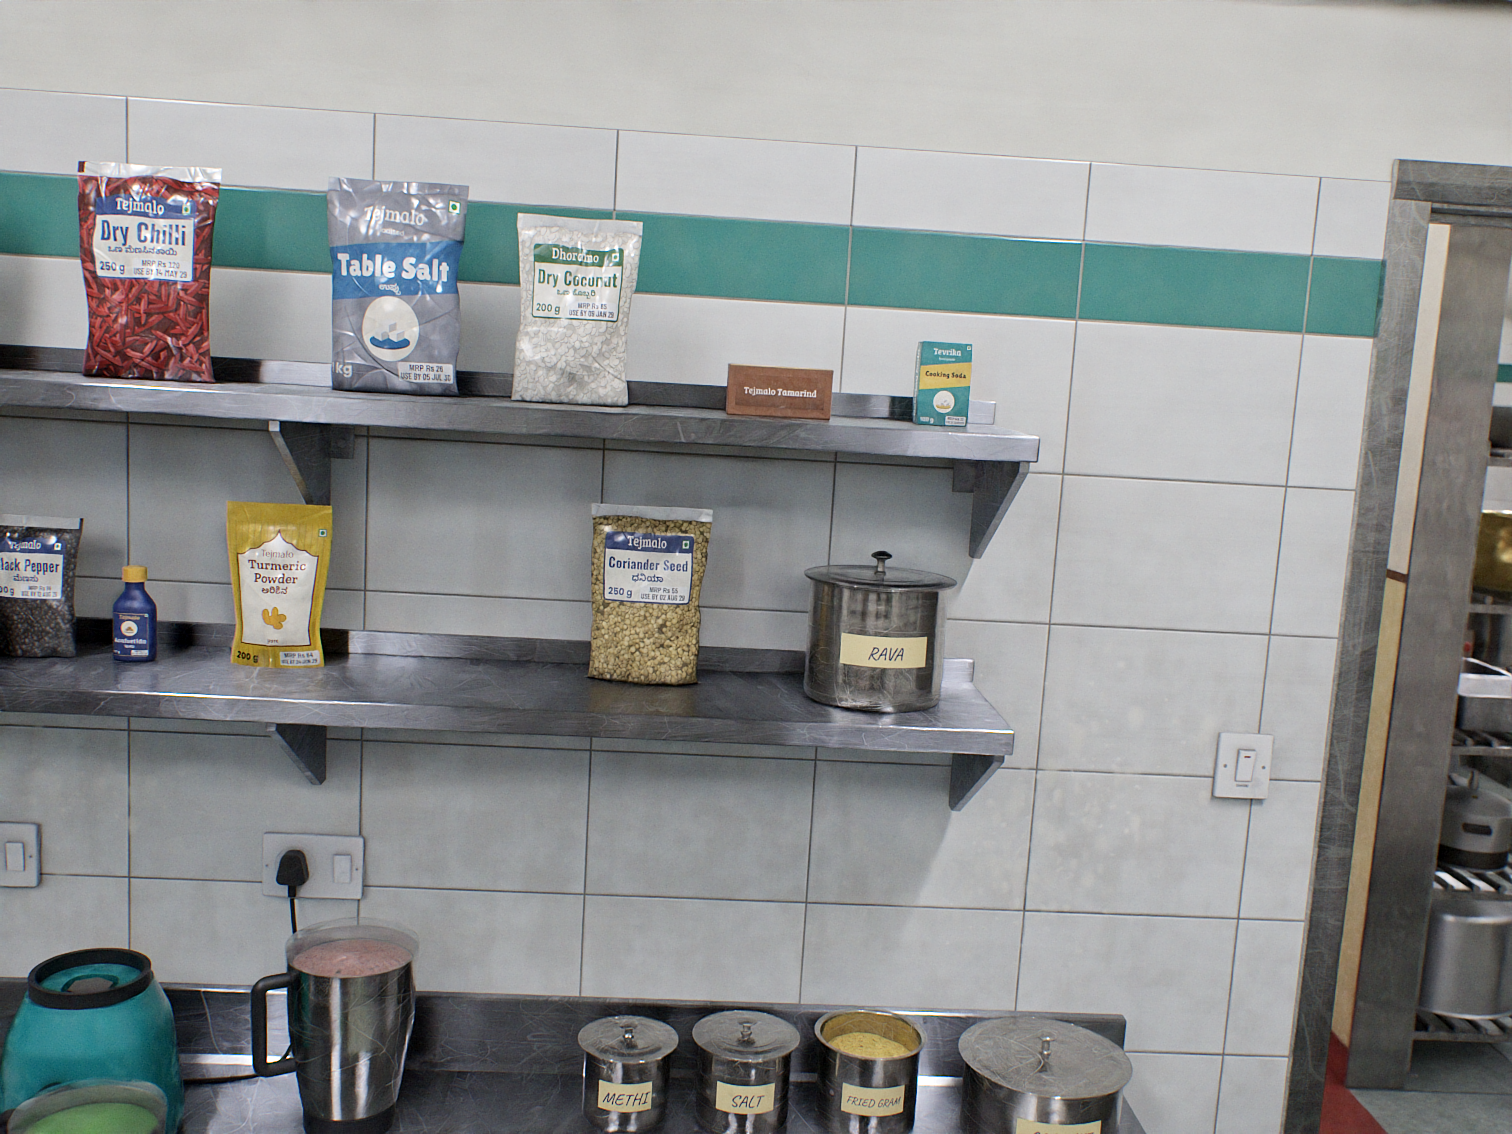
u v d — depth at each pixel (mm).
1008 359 1893
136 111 1795
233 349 1843
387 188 1727
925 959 2008
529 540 1897
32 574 1749
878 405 1874
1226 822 2000
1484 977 4015
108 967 1764
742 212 1849
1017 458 1643
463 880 1959
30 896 1933
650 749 1945
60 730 1903
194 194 1697
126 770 1915
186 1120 1800
